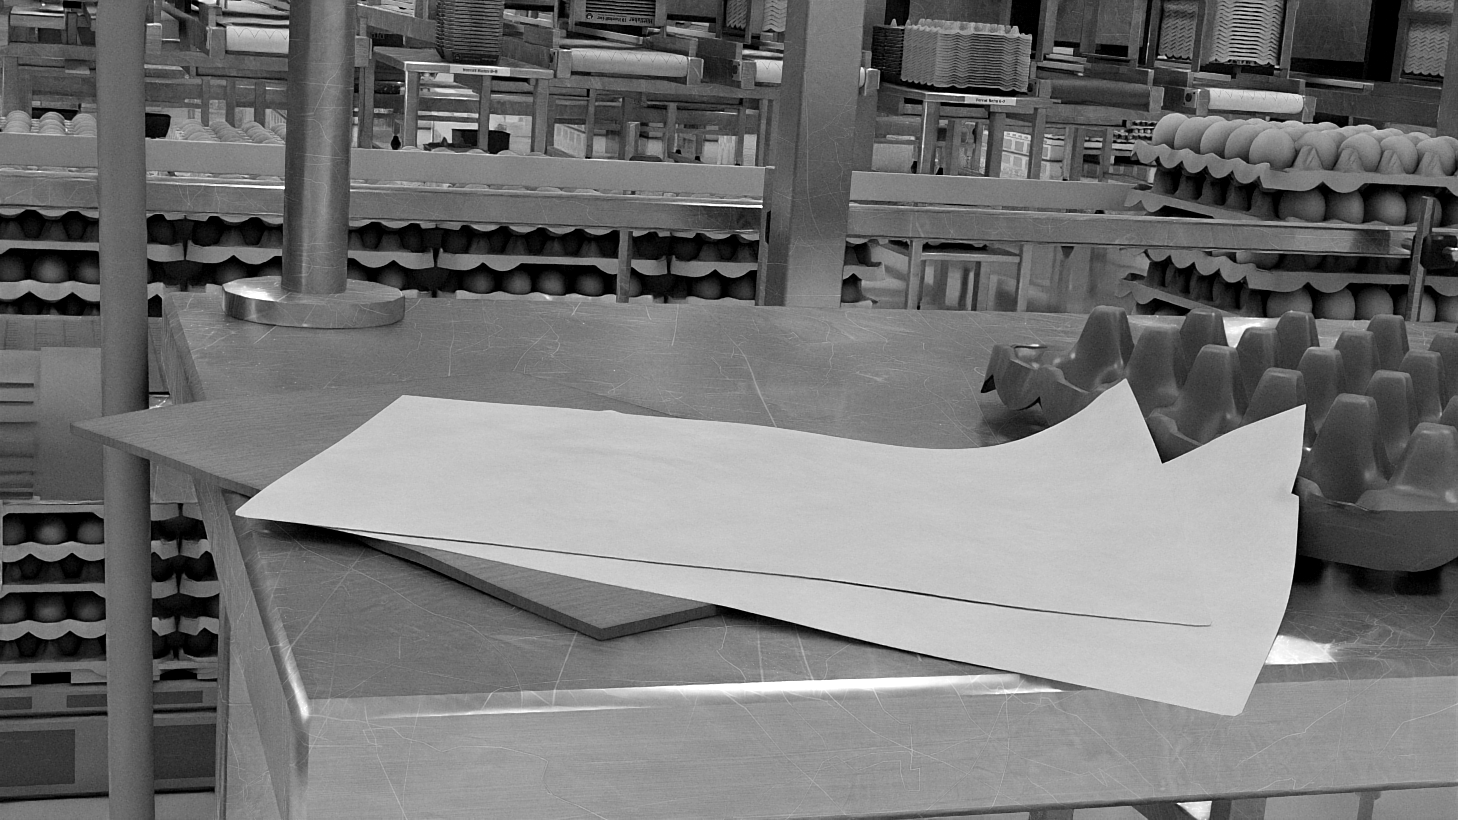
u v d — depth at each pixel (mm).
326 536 639
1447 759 603
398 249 2543
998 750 556
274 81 6613
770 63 5947
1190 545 679
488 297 2573
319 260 1016
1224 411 813
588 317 1084
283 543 628
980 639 583
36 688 2505
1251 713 578
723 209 1790
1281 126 2178
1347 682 586
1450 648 610
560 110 11794
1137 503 714
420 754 506
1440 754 602
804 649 564
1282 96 6474
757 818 538
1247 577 650
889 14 7311
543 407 831
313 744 497
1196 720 573
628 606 579
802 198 1650
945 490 740
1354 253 1995
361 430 769
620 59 5800
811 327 1106
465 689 513
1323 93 7350
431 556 610
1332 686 585
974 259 6051
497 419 802
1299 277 2012
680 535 653
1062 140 14450
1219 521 685
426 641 547
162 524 2563
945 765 552
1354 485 724
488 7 5532
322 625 554
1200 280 2143
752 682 534
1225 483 703
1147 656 579
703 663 546
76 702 2519
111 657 1013
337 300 1005
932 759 550
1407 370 847
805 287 1667
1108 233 1908
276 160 1996
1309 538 672
